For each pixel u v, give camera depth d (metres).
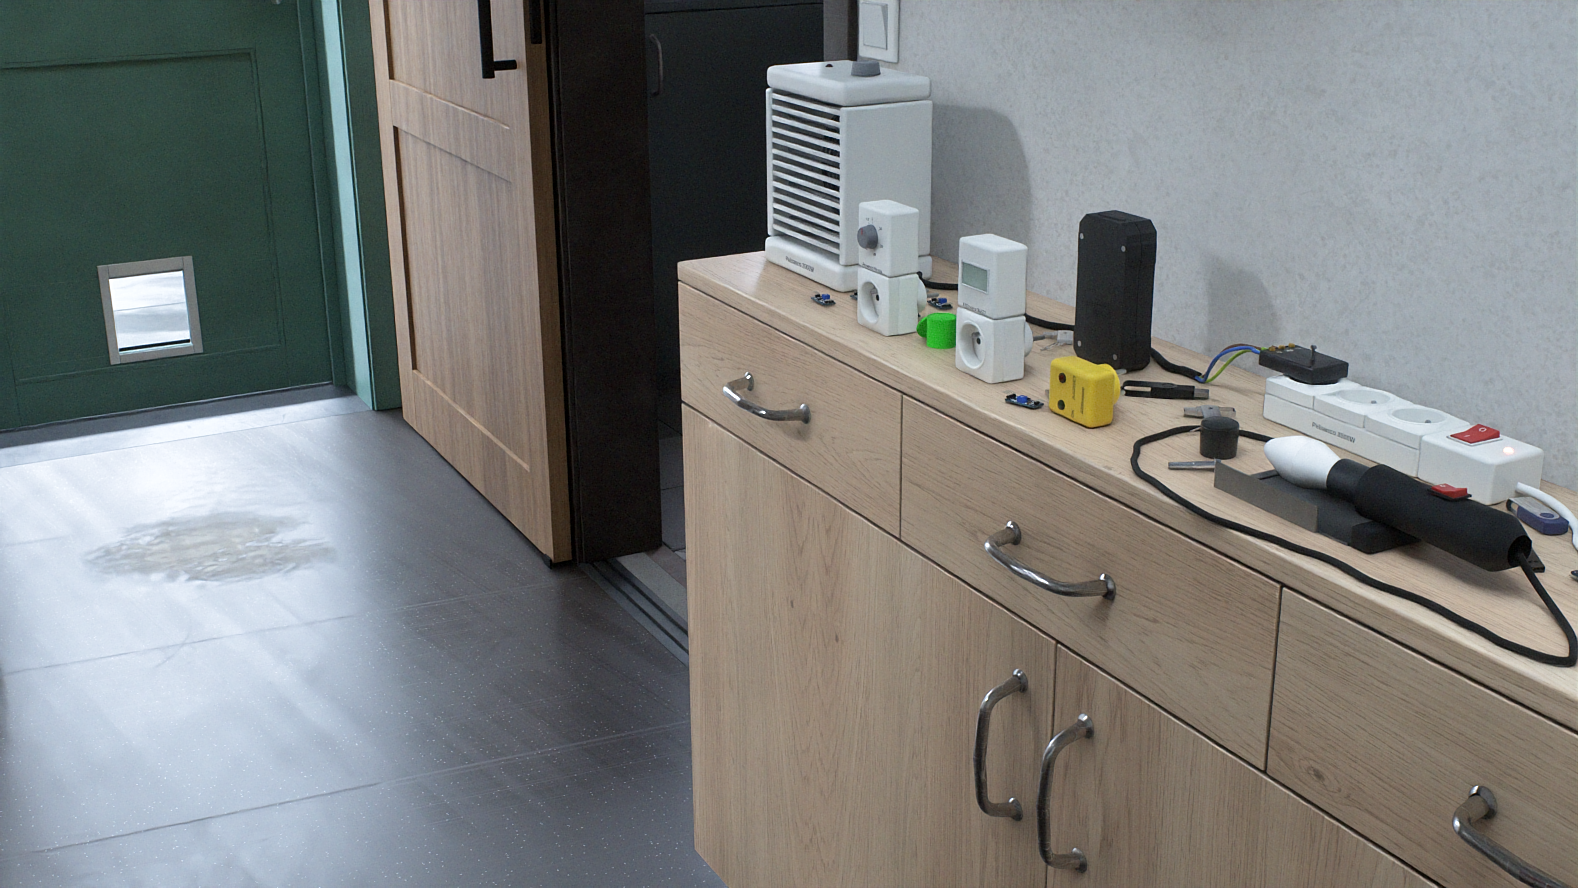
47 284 4.087
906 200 1.901
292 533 3.513
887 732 1.767
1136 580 1.361
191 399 4.308
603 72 3.092
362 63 4.003
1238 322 1.623
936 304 1.837
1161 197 1.692
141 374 4.236
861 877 1.871
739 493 1.994
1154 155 1.691
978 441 1.531
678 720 2.759
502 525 3.542
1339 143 1.478
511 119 3.145
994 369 1.578
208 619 3.133
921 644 1.677
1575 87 1.267
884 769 1.785
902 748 1.744
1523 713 1.045
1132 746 1.400
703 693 2.184
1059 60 1.800
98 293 4.145
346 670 2.936
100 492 3.744
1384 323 1.465
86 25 3.965
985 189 1.956
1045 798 1.446
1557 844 1.038
